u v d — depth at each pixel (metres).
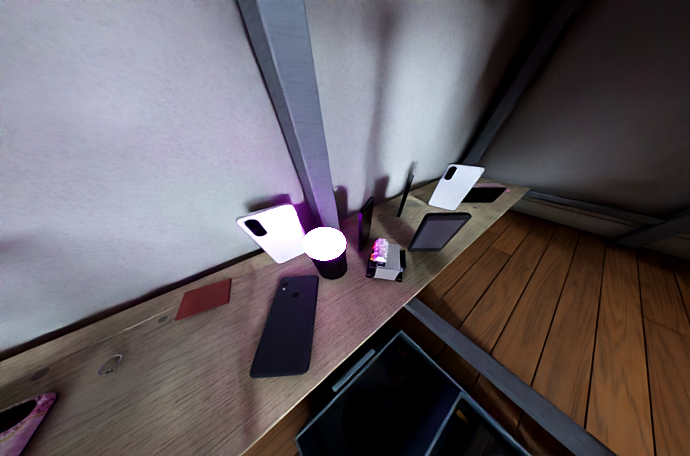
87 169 0.155
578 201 0.514
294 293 0.249
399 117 0.345
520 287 0.397
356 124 0.295
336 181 0.361
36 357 0.196
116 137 0.153
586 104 0.439
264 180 0.264
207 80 0.163
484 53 0.369
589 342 0.302
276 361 0.181
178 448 0.140
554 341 0.304
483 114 0.564
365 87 0.260
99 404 0.162
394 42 0.242
